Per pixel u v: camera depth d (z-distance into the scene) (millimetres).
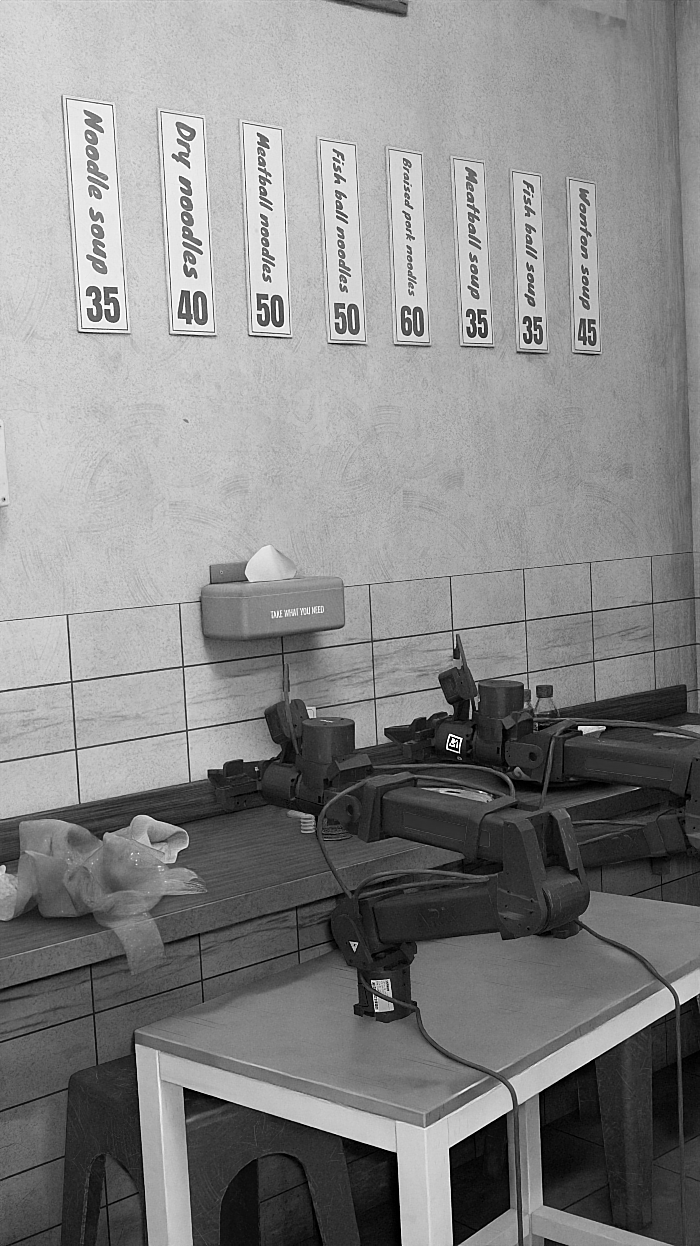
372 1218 2562
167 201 2251
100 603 2196
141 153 2222
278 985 1824
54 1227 2169
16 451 2097
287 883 1899
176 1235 1694
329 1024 1678
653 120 3054
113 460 2204
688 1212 2523
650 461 3075
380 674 2579
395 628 2600
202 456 2313
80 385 2163
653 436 3080
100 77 2171
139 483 2236
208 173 2306
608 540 2989
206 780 2316
